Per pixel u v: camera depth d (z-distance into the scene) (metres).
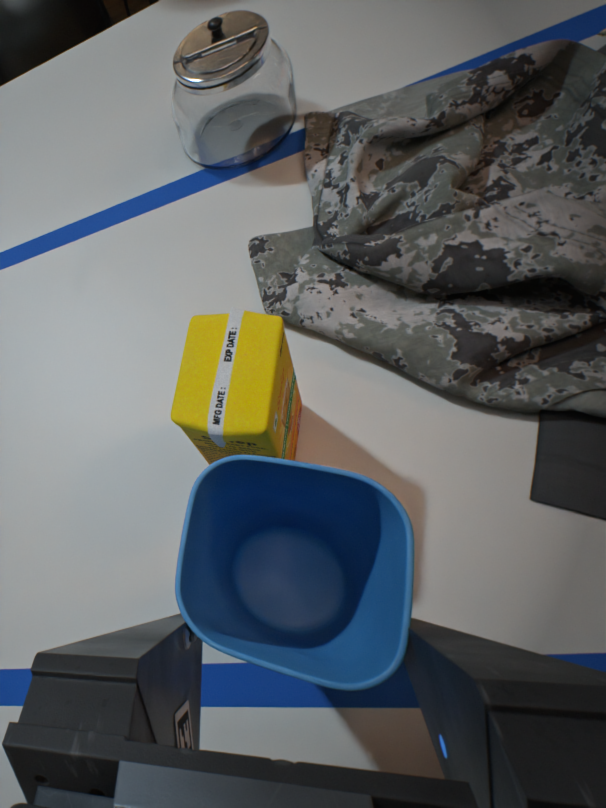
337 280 0.322
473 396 0.277
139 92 0.494
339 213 0.340
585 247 0.256
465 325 0.281
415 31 0.384
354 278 0.320
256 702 0.278
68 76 0.553
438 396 0.292
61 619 0.343
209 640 0.175
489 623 0.249
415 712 0.249
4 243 0.502
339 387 0.318
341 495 0.193
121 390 0.385
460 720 0.114
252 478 0.206
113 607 0.330
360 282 0.318
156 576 0.325
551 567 0.246
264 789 0.092
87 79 0.537
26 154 0.537
